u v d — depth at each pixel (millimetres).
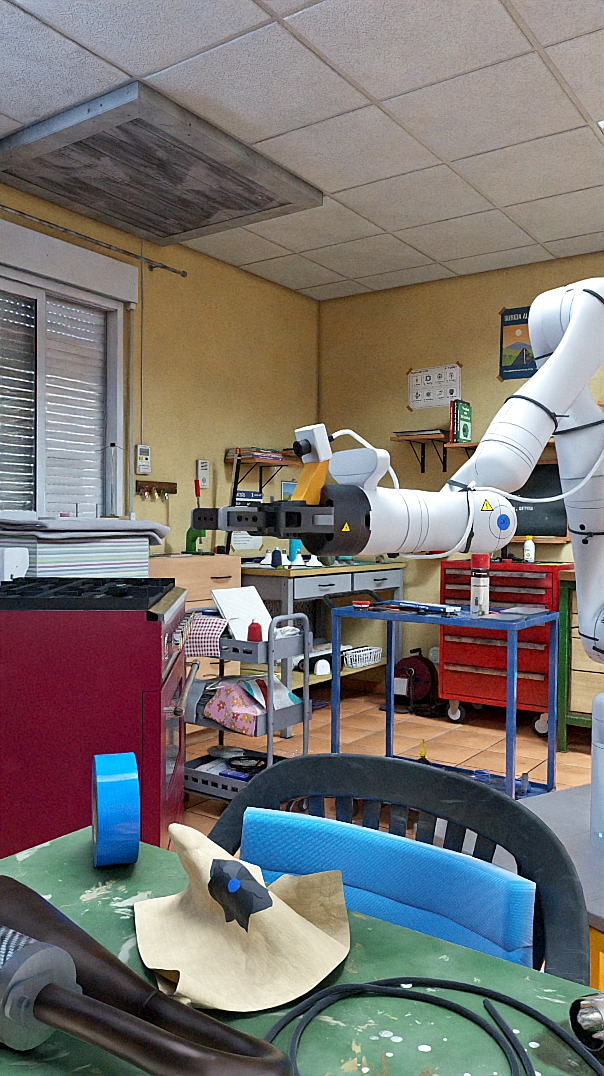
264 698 3115
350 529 825
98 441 4209
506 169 3544
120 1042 492
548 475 4770
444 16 2482
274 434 5295
